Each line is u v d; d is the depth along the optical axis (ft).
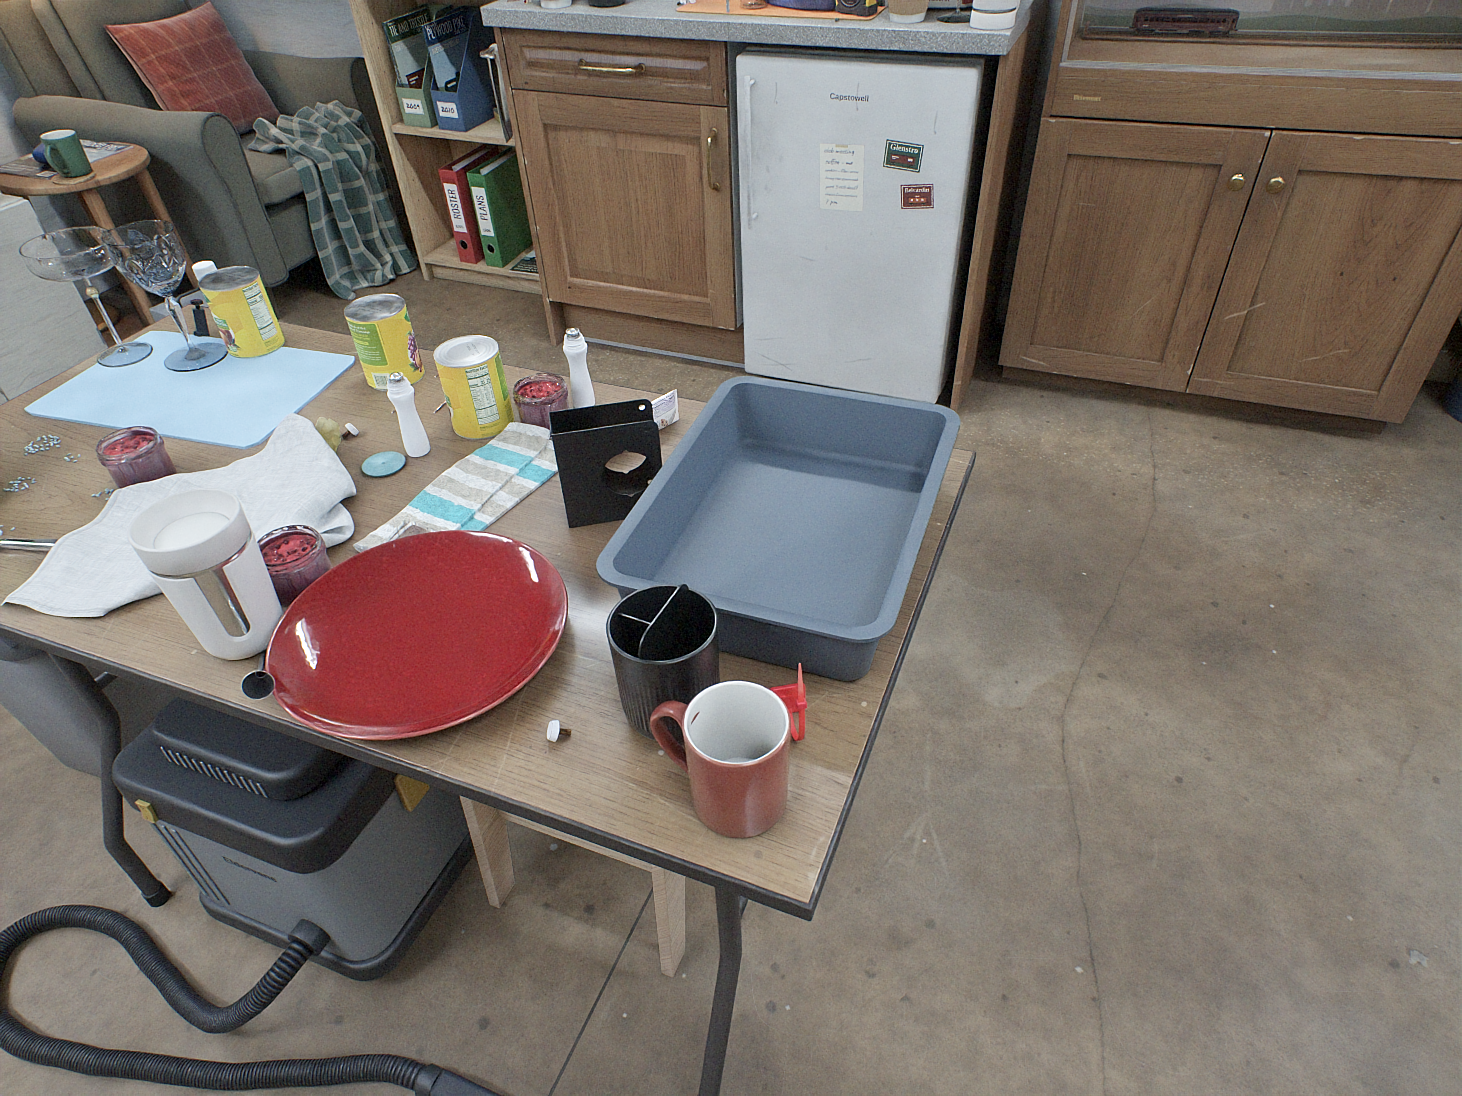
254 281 4.217
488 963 4.650
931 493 2.983
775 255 7.791
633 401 3.230
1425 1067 4.169
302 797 3.900
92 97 9.451
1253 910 4.715
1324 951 4.554
